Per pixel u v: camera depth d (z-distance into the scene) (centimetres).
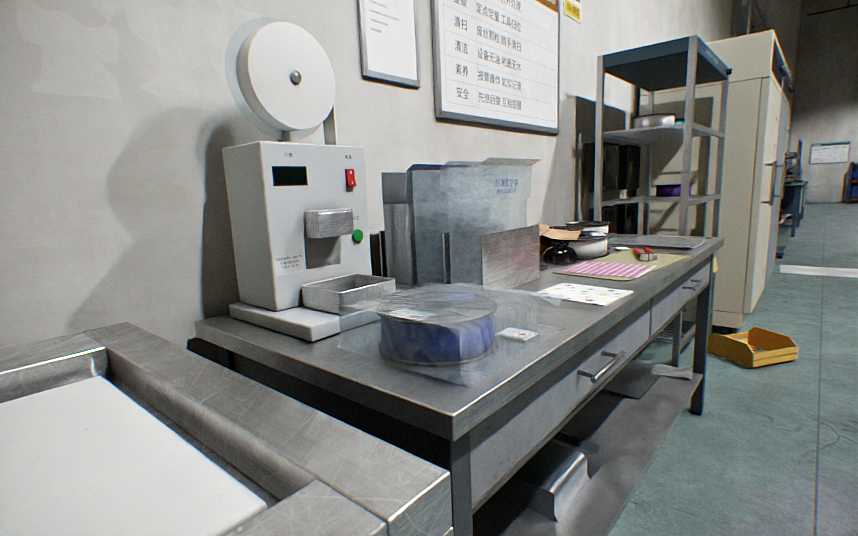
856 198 1432.3
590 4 245.4
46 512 37.8
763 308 364.9
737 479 161.7
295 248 92.7
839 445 179.1
